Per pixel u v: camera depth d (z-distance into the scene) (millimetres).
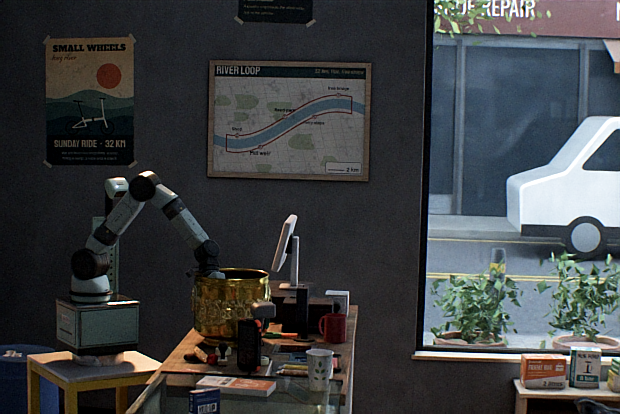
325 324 4128
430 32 6025
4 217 6313
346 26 5981
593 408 3531
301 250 6115
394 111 5987
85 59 6175
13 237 6316
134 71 6147
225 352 3878
